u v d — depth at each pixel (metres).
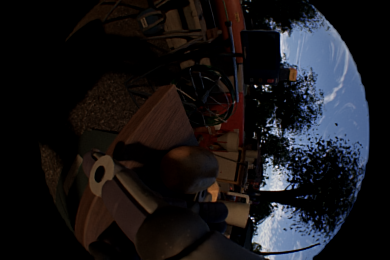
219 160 2.112
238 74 1.383
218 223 0.076
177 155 0.143
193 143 0.267
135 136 0.125
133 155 0.123
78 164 0.331
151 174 0.151
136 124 0.133
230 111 0.878
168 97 0.175
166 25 1.022
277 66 0.422
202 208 0.070
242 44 0.408
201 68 0.697
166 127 0.177
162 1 0.717
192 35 0.748
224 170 1.965
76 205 0.204
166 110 0.174
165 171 0.137
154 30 0.820
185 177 0.134
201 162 0.152
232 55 0.483
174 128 0.197
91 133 0.461
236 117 1.892
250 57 0.436
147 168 0.144
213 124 0.988
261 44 0.381
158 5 0.829
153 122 0.151
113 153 0.109
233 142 1.664
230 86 0.738
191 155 0.149
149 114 0.144
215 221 0.069
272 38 0.346
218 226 0.075
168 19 0.961
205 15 0.943
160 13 0.723
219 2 0.548
